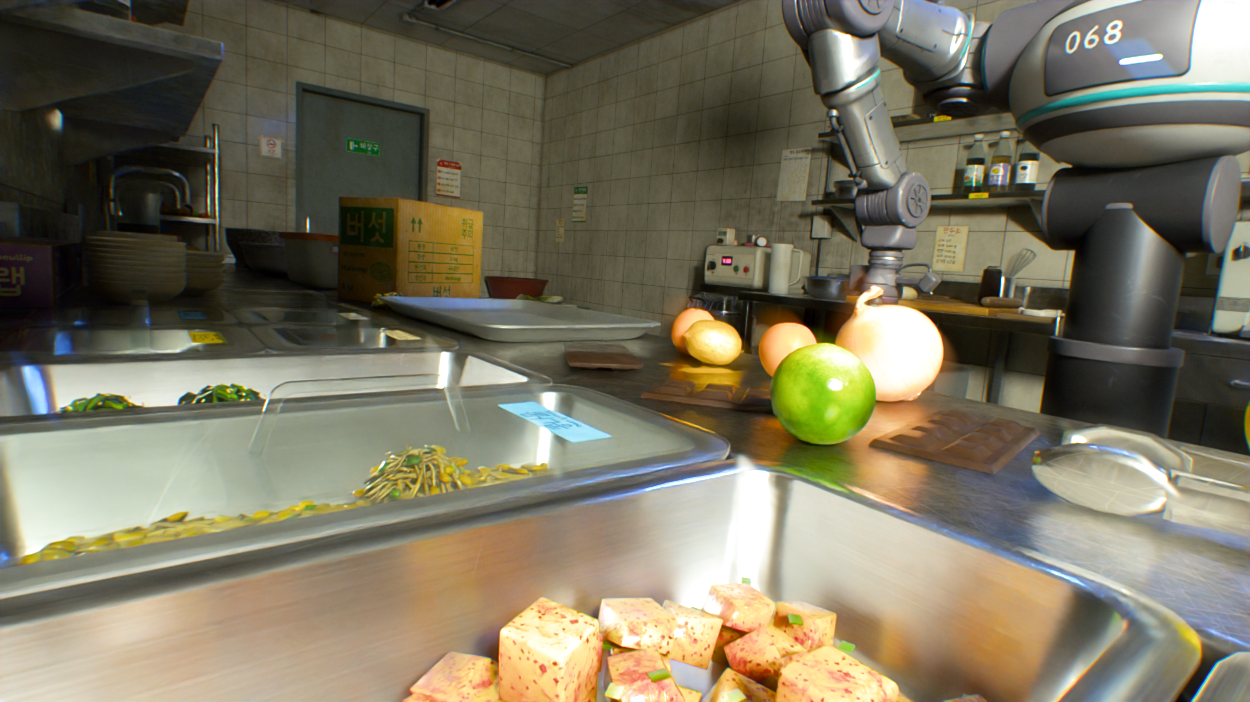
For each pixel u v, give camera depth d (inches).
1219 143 22.33
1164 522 10.44
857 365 13.13
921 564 9.21
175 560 6.82
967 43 27.17
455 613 8.03
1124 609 7.17
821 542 10.53
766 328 136.00
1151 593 7.87
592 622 7.13
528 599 8.67
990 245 109.87
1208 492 9.67
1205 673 7.03
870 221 28.30
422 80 201.97
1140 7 21.22
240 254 74.73
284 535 7.53
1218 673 6.05
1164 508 10.05
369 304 39.36
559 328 27.08
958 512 10.23
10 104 37.81
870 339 18.26
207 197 168.17
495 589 8.36
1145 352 23.83
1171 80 21.00
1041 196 93.34
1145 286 24.01
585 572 9.25
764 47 148.47
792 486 11.06
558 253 223.44
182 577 6.46
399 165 204.35
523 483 9.82
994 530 9.57
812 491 10.76
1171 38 20.60
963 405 19.57
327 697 7.11
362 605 7.32
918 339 17.99
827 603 10.33
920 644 9.11
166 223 166.99
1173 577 8.37
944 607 8.90
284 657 6.83
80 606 5.84
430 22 183.43
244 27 171.49
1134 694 5.64
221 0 167.62
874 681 6.40
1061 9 24.77
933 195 105.97
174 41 40.63
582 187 210.44
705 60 163.92
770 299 112.78
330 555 7.14
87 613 5.82
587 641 6.94
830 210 135.17
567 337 27.84
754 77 151.05
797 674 6.43
